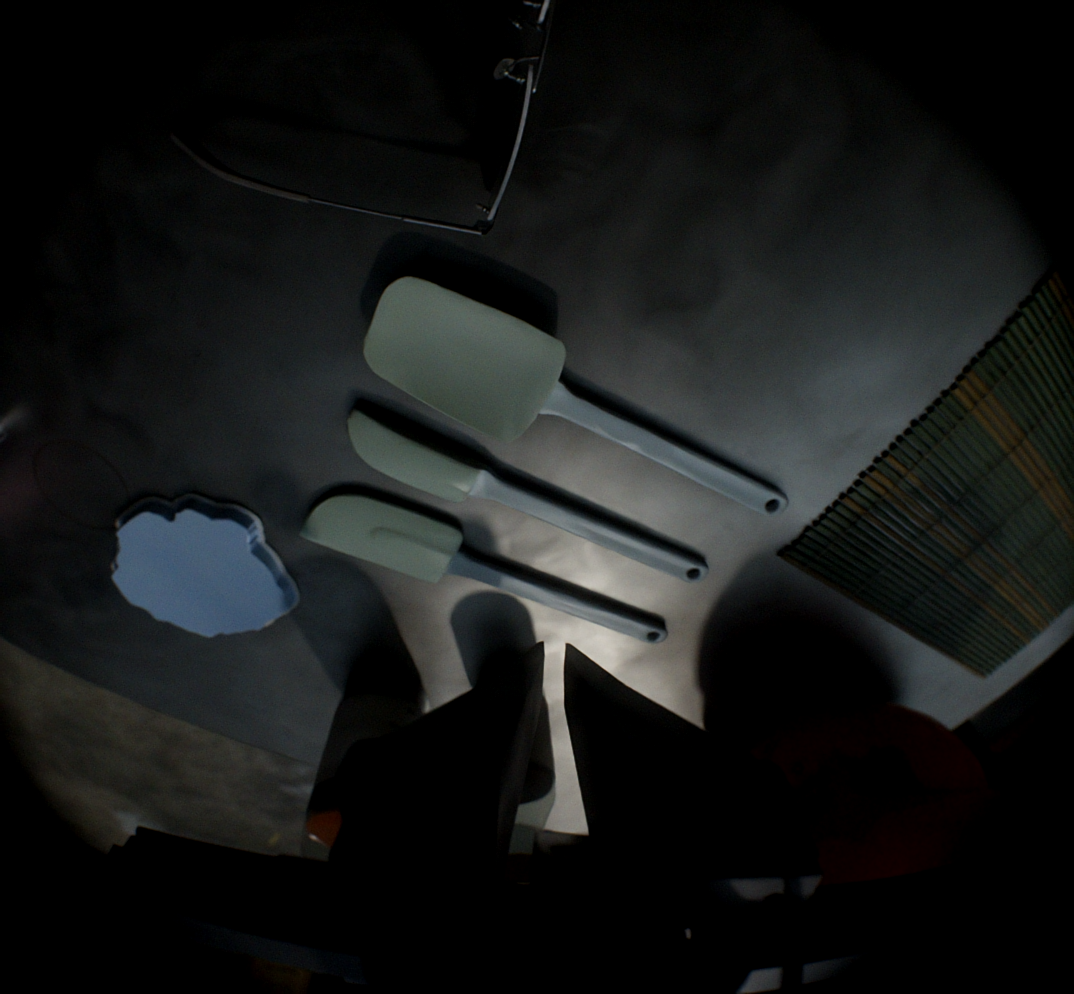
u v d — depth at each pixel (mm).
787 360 260
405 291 221
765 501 301
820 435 285
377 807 87
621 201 217
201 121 190
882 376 266
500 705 108
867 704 382
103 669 380
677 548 327
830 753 351
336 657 374
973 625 386
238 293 231
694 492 304
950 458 294
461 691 401
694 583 345
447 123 198
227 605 328
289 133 196
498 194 183
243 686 392
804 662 400
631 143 204
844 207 219
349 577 331
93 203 202
